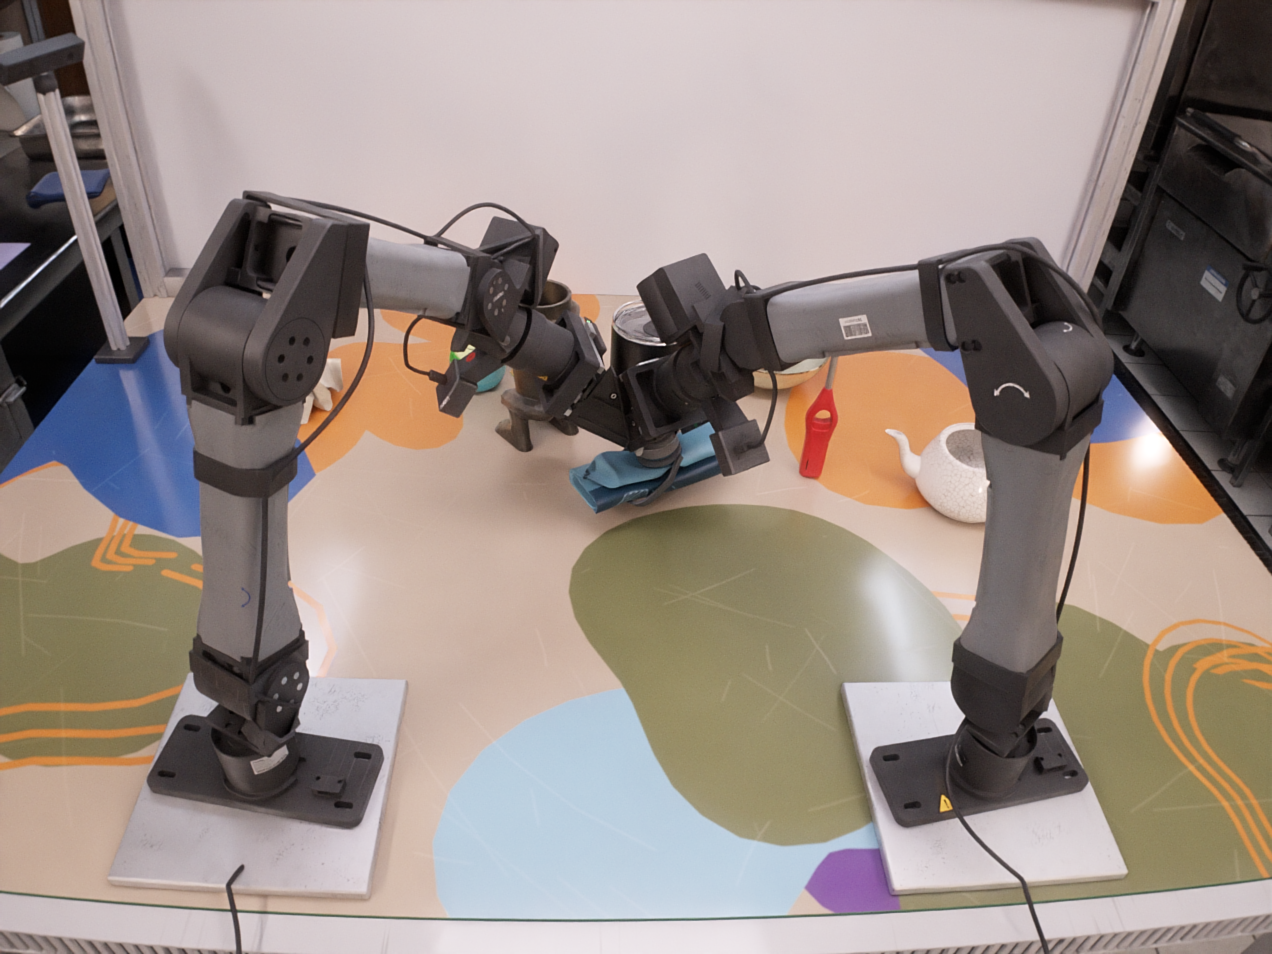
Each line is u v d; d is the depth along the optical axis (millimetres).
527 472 1078
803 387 1264
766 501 1060
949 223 1392
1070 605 947
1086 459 614
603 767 763
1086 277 1412
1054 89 1260
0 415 1403
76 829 676
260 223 573
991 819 724
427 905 656
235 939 609
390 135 1276
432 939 638
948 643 896
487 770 754
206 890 645
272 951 619
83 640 830
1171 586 977
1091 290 3724
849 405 1234
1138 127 1257
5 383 1413
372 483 1046
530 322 850
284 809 686
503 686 826
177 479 1030
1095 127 1296
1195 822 736
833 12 1191
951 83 1254
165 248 1362
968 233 1403
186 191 1311
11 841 660
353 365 1246
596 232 1384
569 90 1248
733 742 791
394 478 1055
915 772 747
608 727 797
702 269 803
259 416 553
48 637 829
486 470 1077
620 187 1341
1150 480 1137
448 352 1286
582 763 765
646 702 821
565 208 1358
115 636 838
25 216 1631
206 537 599
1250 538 2474
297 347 548
